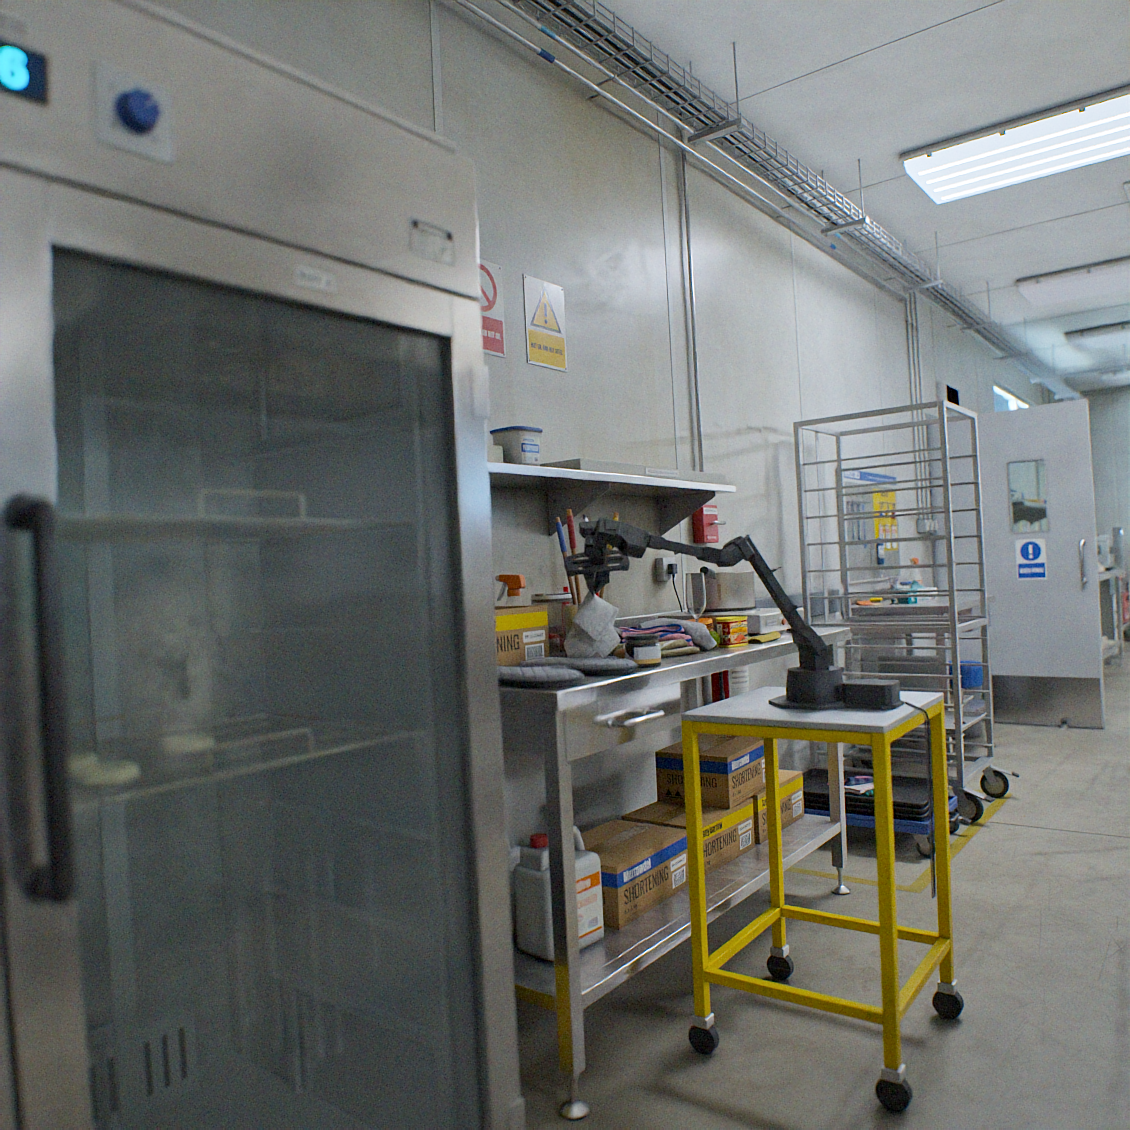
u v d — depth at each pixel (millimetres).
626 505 3154
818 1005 1870
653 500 3294
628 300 3225
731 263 3883
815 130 3817
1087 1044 1968
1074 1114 1720
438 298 1304
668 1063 2012
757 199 4126
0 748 823
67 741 818
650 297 3344
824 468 4598
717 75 3347
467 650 1320
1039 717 5635
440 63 2514
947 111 3683
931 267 5732
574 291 2971
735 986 1987
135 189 949
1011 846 3363
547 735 1841
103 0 926
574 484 2645
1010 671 5750
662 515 3310
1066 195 4613
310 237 1129
